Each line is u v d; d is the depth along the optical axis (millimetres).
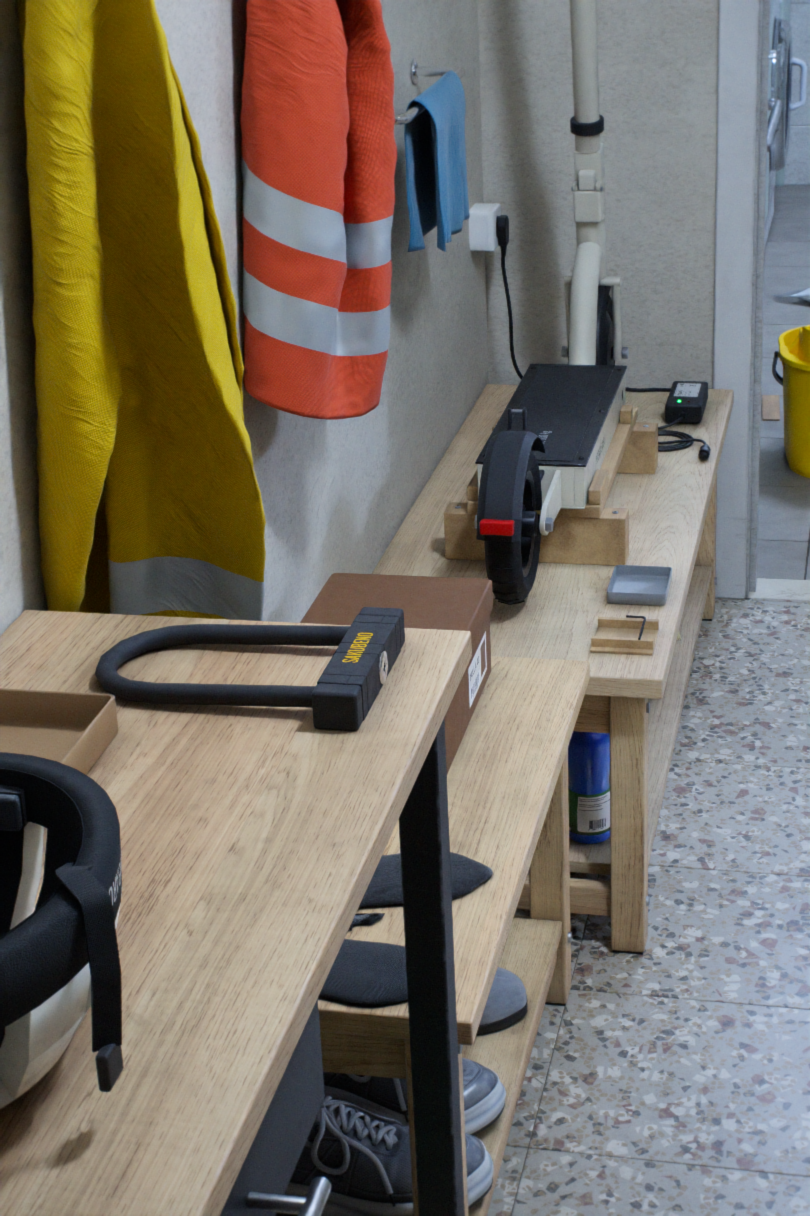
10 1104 1102
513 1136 2430
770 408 4871
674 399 3514
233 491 1777
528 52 3570
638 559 2951
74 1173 1047
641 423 3288
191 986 1198
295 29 2181
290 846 1344
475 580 2485
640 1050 2575
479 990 1894
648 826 2870
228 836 1360
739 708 3445
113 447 1690
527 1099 2494
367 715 1517
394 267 3031
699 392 3544
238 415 1703
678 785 3207
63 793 1157
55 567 1743
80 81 1629
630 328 3721
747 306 3650
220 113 2204
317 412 2320
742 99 3514
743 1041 2583
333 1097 2255
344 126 2225
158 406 1776
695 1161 2374
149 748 1483
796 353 4463
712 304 3672
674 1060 2553
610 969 2744
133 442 1761
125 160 1694
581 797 2807
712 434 3447
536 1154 2398
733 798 3161
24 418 1728
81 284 1657
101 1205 1023
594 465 2974
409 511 3174
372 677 1528
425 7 3157
